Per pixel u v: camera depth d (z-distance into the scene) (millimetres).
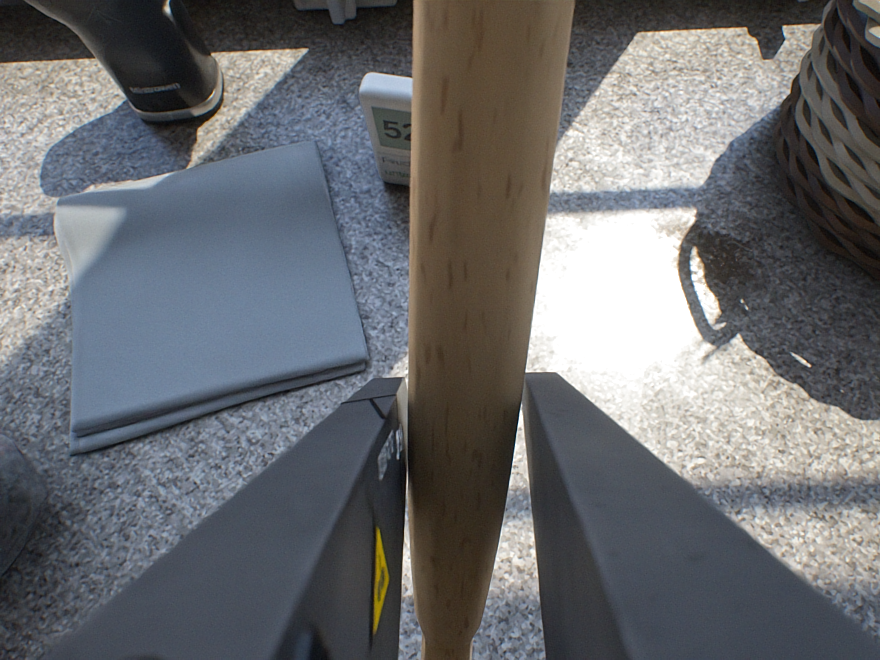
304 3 368
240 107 352
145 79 315
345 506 59
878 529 252
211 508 265
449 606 118
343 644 56
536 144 79
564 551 63
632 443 71
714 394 277
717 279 299
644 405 276
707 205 316
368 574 69
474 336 90
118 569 256
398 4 380
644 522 52
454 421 97
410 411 102
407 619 245
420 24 74
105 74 365
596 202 319
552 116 78
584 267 304
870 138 240
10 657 245
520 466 267
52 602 252
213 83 342
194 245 310
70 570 257
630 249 307
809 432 269
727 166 325
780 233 308
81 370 286
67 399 286
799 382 278
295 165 316
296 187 314
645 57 356
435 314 89
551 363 285
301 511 57
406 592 249
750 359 283
